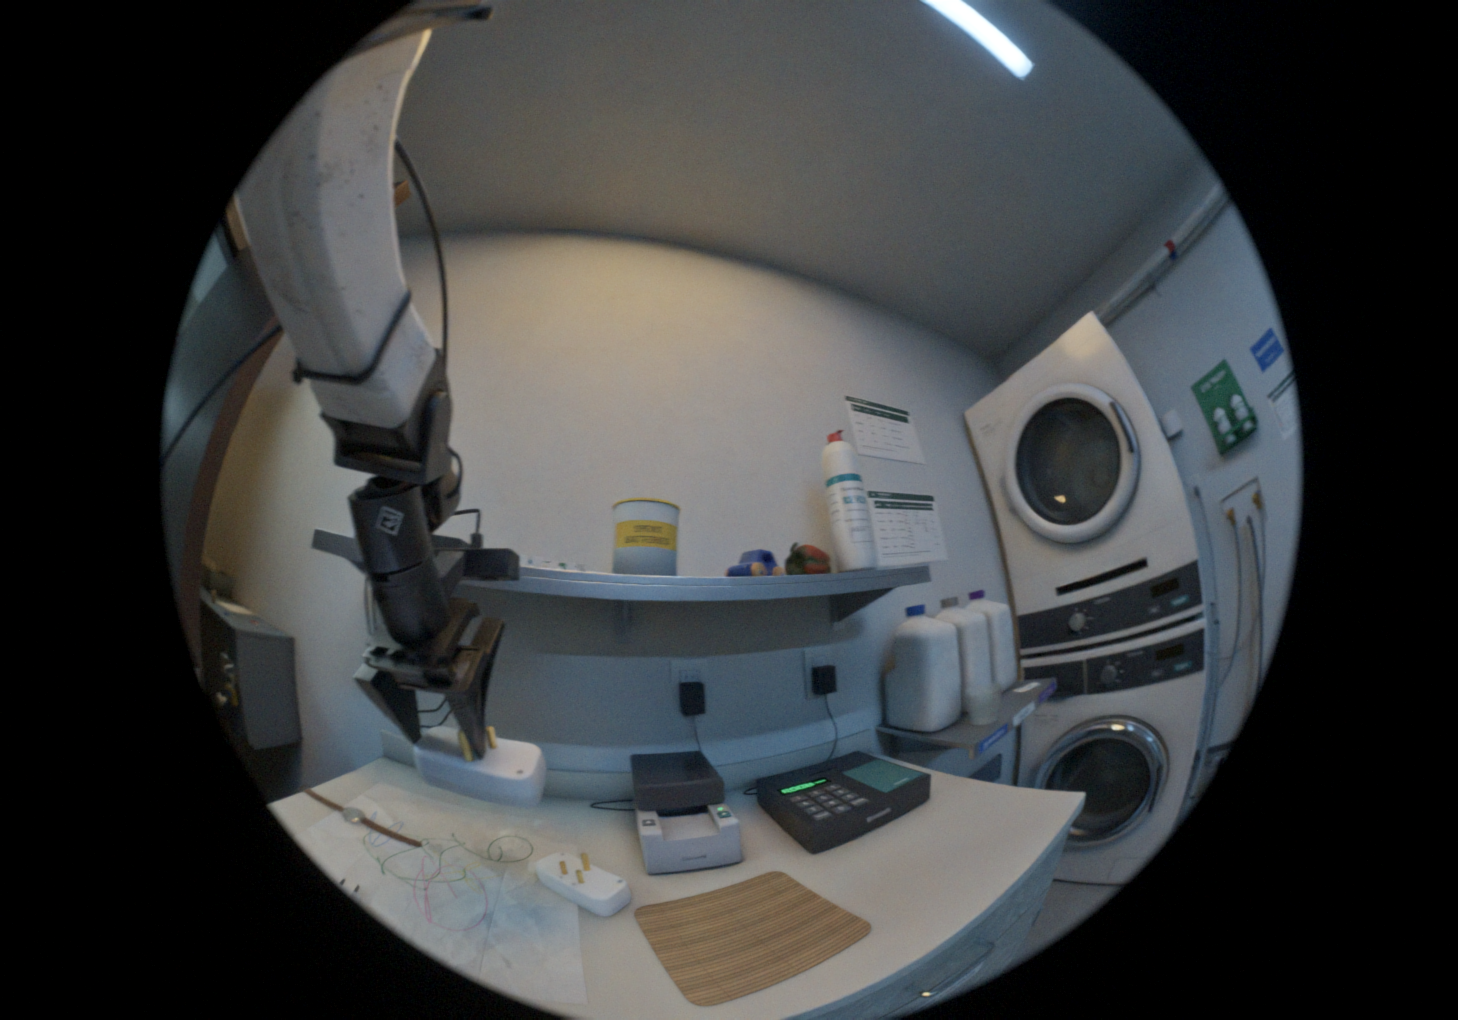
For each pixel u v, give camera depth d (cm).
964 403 131.4
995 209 85.9
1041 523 80.0
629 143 74.2
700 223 107.0
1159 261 47.5
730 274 113.3
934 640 57.0
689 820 30.0
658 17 33.2
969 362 154.4
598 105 59.1
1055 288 113.0
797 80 55.7
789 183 92.0
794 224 108.1
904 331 138.5
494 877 13.0
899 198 92.6
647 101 61.0
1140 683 34.4
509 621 51.4
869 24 32.0
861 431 98.3
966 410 118.5
